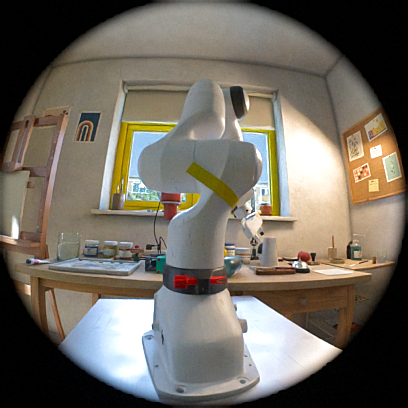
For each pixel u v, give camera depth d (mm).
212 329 222
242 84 1487
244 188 327
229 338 216
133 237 1227
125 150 1499
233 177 309
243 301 505
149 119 1465
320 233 1300
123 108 1551
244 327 265
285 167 1396
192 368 192
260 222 941
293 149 1404
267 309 445
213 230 303
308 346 269
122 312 398
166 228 1249
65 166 1285
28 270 544
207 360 196
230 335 220
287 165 1377
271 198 1499
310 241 1286
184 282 256
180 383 186
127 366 219
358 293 1075
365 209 1181
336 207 1342
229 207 325
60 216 1222
